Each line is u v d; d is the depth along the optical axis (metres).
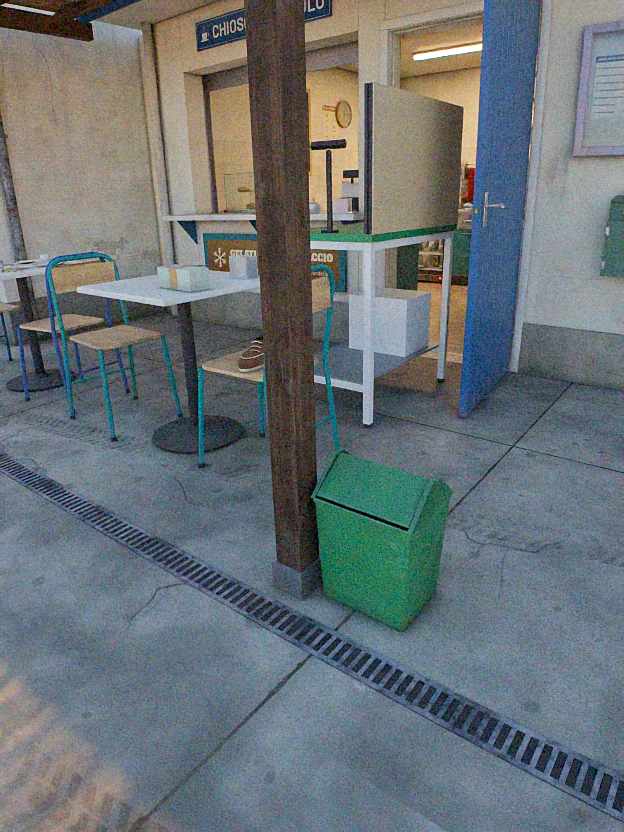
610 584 1.581
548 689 1.250
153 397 3.217
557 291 3.168
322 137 6.264
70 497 2.148
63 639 1.440
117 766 1.102
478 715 1.194
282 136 1.134
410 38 5.070
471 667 1.323
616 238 2.758
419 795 1.032
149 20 4.290
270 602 1.563
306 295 1.309
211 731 1.177
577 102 2.794
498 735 1.145
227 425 2.728
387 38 3.279
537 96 2.890
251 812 1.011
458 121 2.767
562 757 1.089
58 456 2.503
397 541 1.331
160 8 4.025
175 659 1.372
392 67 3.372
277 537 1.562
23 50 4.028
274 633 1.451
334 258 4.009
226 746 1.144
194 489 2.188
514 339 3.404
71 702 1.252
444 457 2.389
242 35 3.892
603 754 1.089
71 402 2.892
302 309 1.308
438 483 1.360
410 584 1.385
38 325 3.039
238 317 4.835
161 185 4.806
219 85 4.513
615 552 1.721
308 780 1.069
